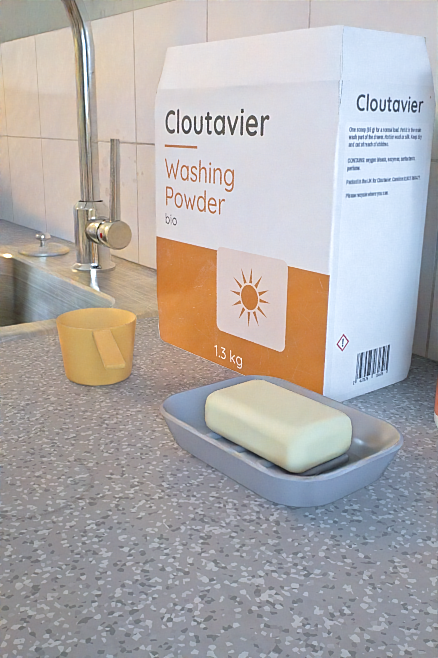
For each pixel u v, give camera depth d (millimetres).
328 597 265
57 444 388
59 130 1016
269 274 456
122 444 389
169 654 235
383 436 362
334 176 399
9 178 1216
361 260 429
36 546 295
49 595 264
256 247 461
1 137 1215
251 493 339
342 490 321
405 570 281
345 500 333
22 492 337
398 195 438
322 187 407
